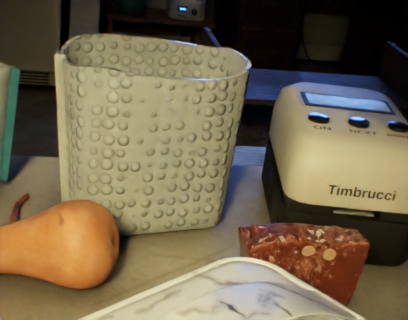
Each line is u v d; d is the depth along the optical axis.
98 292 0.563
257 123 2.996
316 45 3.906
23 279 0.566
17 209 0.650
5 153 0.678
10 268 0.550
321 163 0.605
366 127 0.640
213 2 3.726
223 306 0.369
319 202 0.618
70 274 0.531
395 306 0.596
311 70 3.775
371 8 3.582
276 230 0.559
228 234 0.667
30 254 0.538
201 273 0.470
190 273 0.465
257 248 0.543
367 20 3.624
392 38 3.338
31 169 0.736
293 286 0.438
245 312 0.368
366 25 3.634
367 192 0.614
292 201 0.619
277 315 0.374
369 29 3.596
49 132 2.649
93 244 0.529
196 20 3.268
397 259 0.645
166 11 3.382
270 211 0.692
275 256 0.550
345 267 0.566
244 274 0.467
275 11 3.172
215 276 0.463
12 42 2.879
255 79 2.118
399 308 0.594
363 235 0.632
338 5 3.782
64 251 0.525
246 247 0.549
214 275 0.464
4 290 0.551
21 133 2.611
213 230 0.671
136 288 0.574
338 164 0.606
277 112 0.716
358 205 0.620
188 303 0.369
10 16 2.833
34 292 0.553
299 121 0.644
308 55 3.924
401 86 2.145
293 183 0.618
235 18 3.220
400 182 0.611
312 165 0.606
